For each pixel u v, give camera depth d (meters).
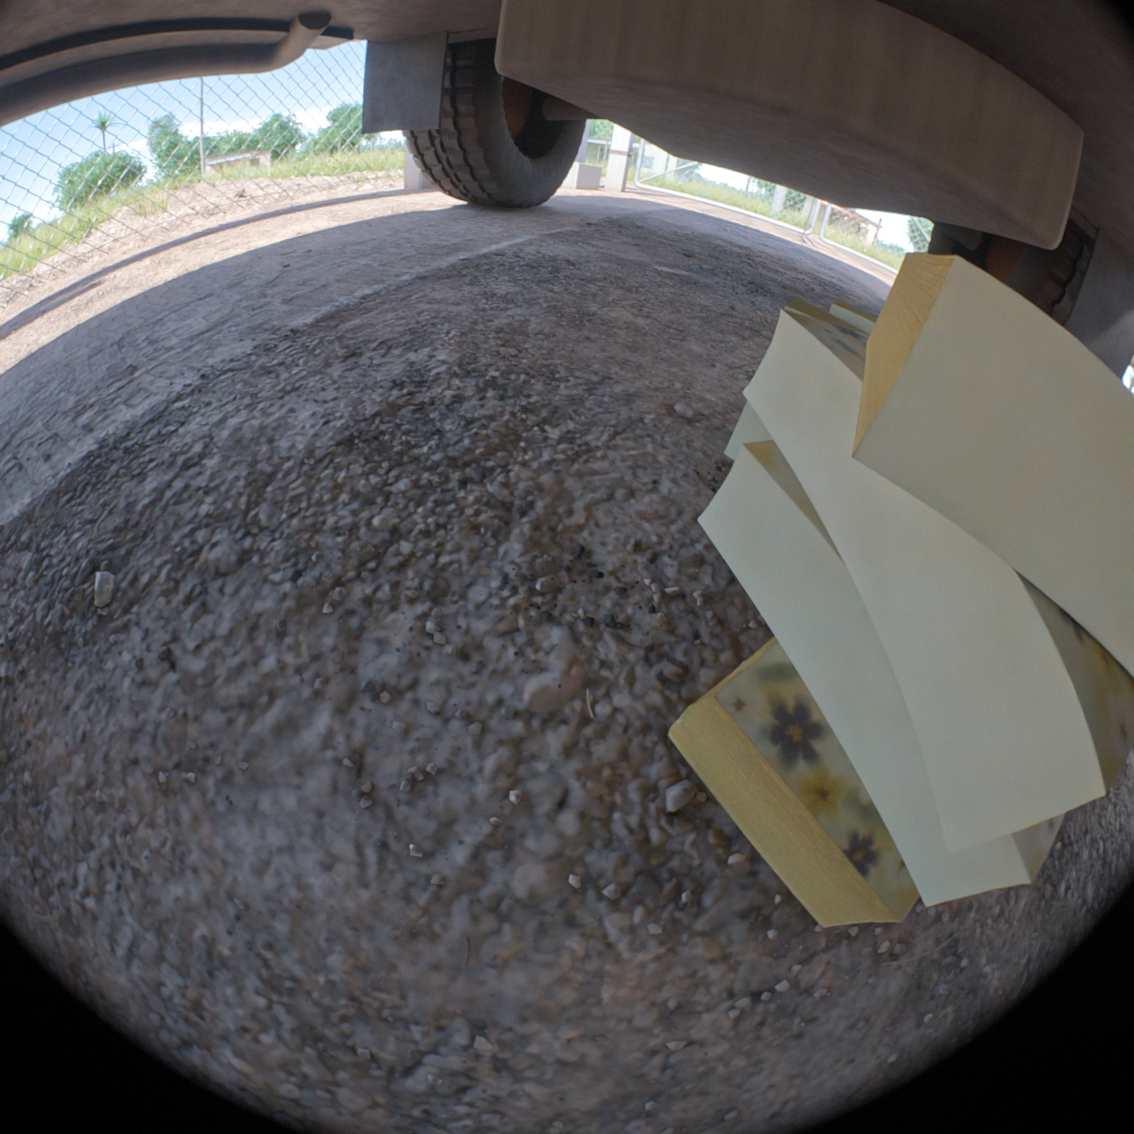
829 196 0.930
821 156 0.434
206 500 0.182
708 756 0.110
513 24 0.323
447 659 0.145
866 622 0.090
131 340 0.321
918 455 0.056
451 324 0.385
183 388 0.258
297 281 0.472
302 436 0.233
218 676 0.116
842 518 0.102
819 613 0.107
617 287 0.552
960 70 0.155
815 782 0.081
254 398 0.259
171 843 0.060
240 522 0.176
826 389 0.116
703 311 0.526
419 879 0.081
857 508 0.097
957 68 0.156
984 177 0.208
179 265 0.583
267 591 0.151
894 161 0.282
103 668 0.097
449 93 0.716
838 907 0.058
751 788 0.094
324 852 0.080
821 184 0.742
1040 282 0.402
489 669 0.144
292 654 0.133
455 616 0.160
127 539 0.149
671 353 0.392
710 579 0.188
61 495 0.152
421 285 0.474
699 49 0.279
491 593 0.171
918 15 0.140
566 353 0.360
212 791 0.082
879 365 0.080
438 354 0.333
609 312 0.461
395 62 0.600
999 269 0.658
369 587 0.164
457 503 0.209
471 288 0.478
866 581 0.088
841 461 0.107
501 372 0.318
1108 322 0.259
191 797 0.077
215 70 0.362
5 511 0.123
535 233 0.829
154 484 0.181
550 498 0.220
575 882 0.085
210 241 0.761
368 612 0.155
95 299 0.453
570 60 0.335
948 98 0.184
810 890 0.069
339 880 0.074
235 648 0.128
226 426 0.231
